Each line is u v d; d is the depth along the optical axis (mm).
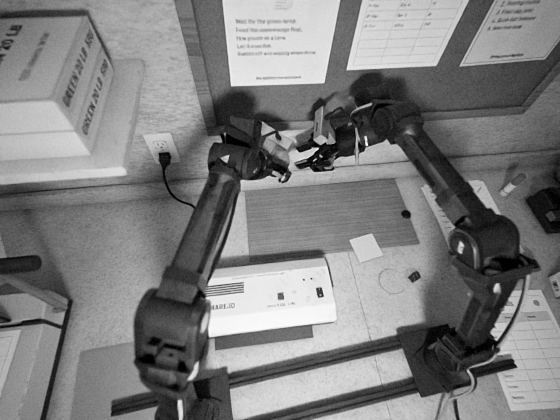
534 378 758
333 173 1008
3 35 482
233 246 922
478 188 1059
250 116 781
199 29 589
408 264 907
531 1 622
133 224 952
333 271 890
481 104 846
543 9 640
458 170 1083
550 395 740
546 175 1101
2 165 480
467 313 558
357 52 668
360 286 868
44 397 687
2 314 703
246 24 590
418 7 604
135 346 406
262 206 994
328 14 594
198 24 581
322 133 667
